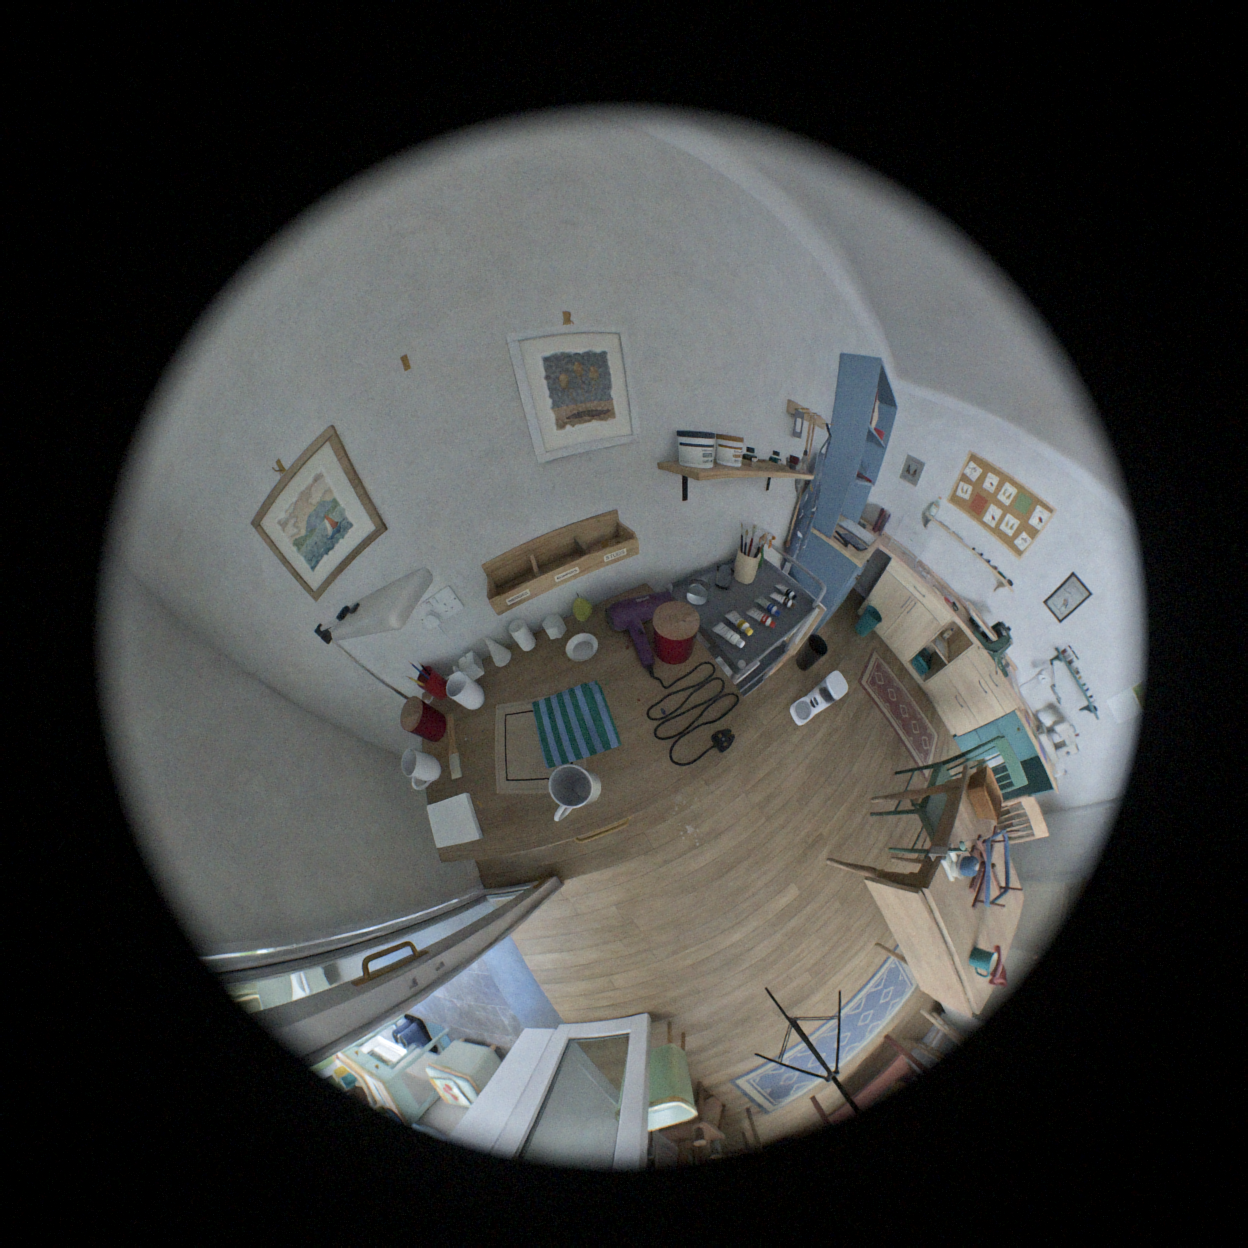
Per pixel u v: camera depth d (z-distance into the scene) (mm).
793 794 858
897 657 1117
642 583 810
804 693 1227
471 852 300
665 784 404
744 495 697
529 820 369
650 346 229
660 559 765
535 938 447
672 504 619
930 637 695
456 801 371
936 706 643
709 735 454
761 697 1289
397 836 436
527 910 406
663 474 531
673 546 747
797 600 743
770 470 466
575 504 502
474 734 508
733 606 762
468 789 409
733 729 452
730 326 176
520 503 435
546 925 522
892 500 842
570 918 568
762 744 1104
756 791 940
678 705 510
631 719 505
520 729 512
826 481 742
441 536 381
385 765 632
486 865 756
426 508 317
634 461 473
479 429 265
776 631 671
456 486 327
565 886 714
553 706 540
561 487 453
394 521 284
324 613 250
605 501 531
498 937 214
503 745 487
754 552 773
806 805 785
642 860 808
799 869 542
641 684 556
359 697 455
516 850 319
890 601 1069
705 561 878
